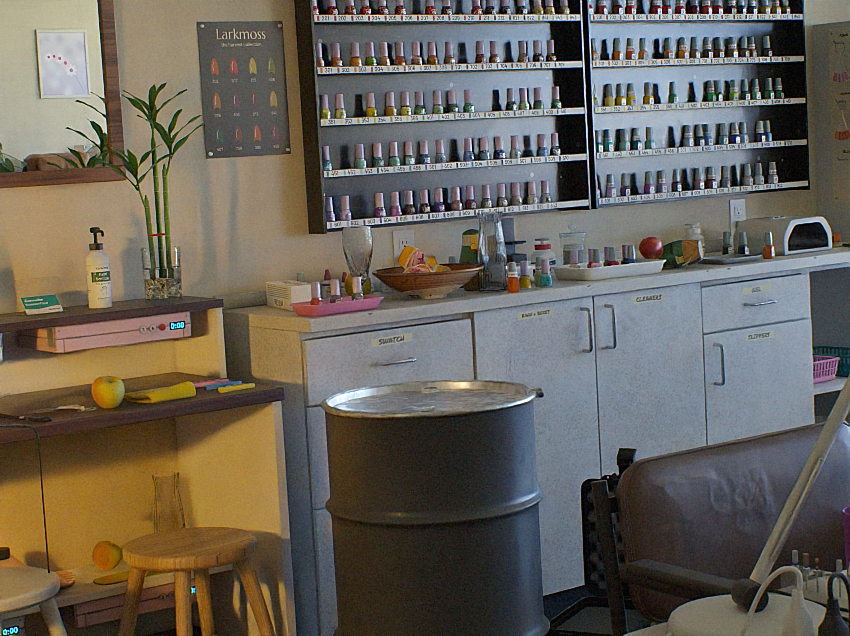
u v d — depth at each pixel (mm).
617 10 4953
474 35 4716
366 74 4498
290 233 4404
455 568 3531
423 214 4559
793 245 5224
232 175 4294
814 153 5572
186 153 4214
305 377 3964
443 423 3498
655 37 5119
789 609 1627
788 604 1795
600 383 4496
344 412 3568
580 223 4989
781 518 1773
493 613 3568
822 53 5513
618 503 2458
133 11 4109
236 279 4316
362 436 3549
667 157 5174
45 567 4049
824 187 5566
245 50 4295
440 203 4633
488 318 4262
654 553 2446
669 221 5201
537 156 4783
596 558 4212
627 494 2443
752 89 5338
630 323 4549
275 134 4359
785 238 4991
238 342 4194
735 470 2547
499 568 3569
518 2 4751
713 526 2506
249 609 4027
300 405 3988
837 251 5051
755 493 2561
